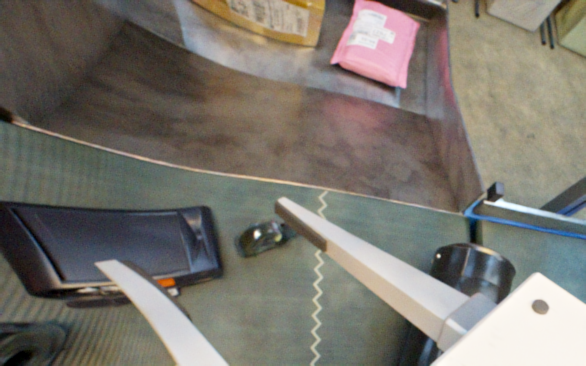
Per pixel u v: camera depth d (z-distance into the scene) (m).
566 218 0.858
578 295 0.912
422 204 0.761
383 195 0.725
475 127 1.880
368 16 0.925
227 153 0.610
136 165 0.520
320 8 0.783
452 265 0.619
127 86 0.609
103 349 0.467
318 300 0.619
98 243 0.457
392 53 0.941
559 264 0.902
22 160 0.489
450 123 0.868
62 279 0.439
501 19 2.141
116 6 0.705
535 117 2.109
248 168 0.612
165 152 0.553
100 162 0.508
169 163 0.542
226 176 0.575
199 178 0.552
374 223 0.694
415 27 1.020
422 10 1.029
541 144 2.089
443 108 0.911
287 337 0.584
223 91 0.708
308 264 0.622
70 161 0.499
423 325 0.158
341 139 0.779
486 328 0.121
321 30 0.898
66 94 0.552
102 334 0.469
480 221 0.817
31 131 0.498
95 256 0.451
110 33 0.664
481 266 0.623
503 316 0.127
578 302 0.144
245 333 0.553
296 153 0.690
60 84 0.549
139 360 0.476
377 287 0.162
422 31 1.062
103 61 0.624
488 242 0.811
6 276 0.461
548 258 0.888
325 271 0.634
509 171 1.934
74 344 0.462
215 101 0.679
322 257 0.636
